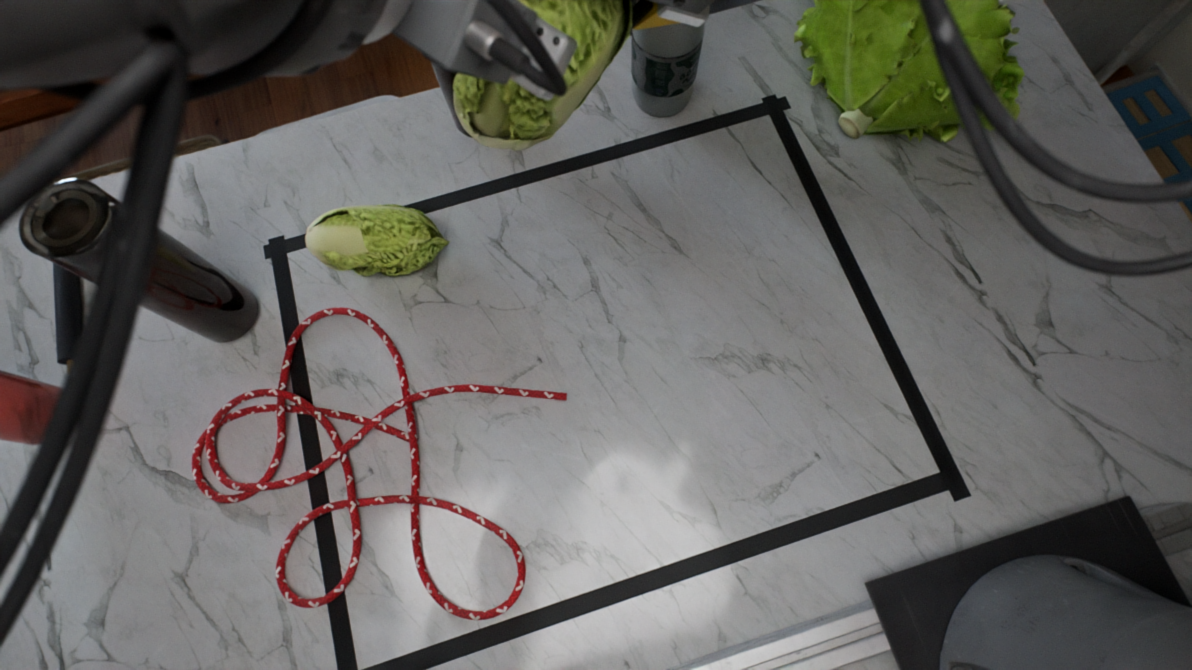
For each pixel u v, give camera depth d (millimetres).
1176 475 719
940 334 776
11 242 846
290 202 855
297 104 1837
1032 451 730
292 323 801
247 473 745
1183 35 1646
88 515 736
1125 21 1528
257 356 789
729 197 840
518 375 773
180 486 743
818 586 692
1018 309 783
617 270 812
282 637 691
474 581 703
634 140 870
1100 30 1526
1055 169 191
